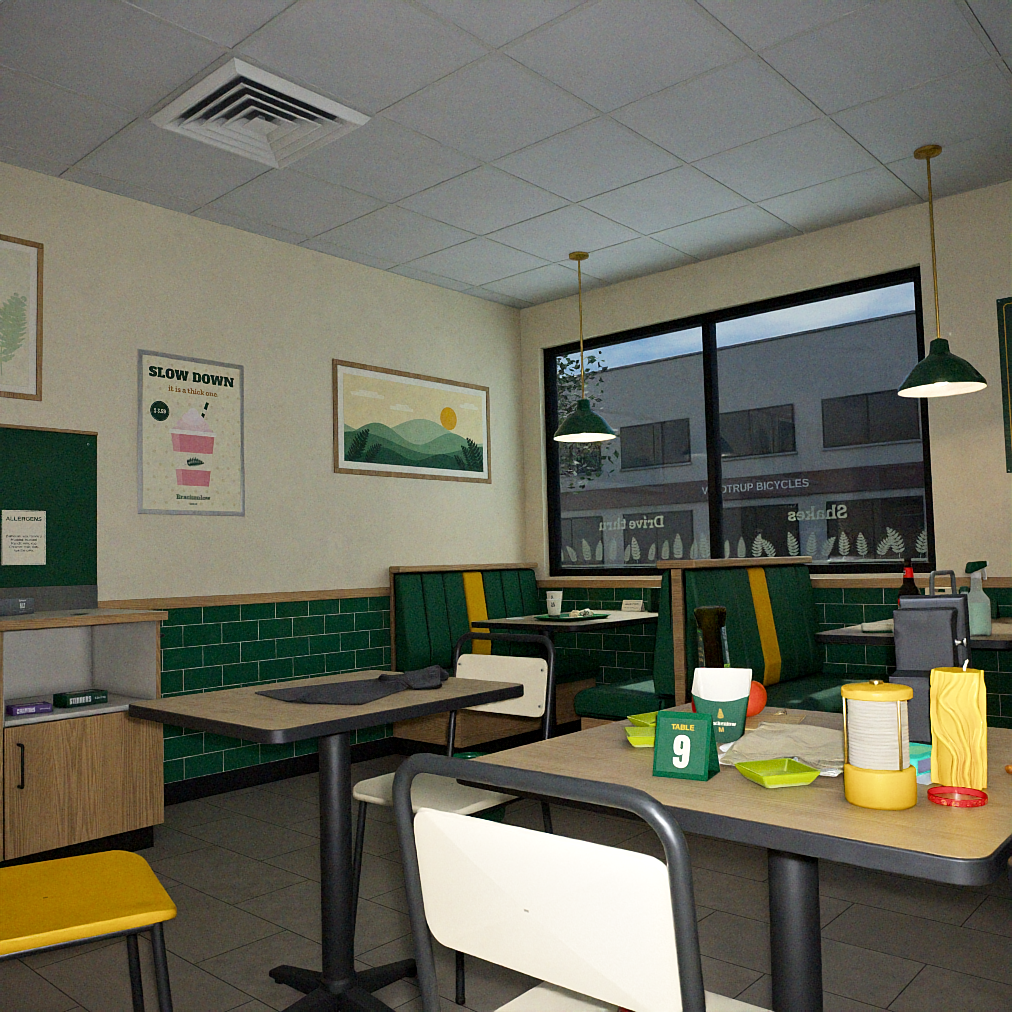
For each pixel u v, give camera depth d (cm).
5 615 333.1
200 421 427.5
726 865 308.9
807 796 115.4
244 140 348.1
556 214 441.8
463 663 275.9
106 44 287.1
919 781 120.8
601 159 381.6
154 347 412.7
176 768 408.3
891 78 319.9
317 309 482.7
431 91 322.6
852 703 111.8
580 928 89.6
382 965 238.2
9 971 237.8
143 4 267.2
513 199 422.0
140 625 352.5
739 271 500.5
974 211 420.2
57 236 382.4
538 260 509.4
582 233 468.5
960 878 90.1
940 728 118.7
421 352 537.9
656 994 85.7
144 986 228.3
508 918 95.5
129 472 400.7
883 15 281.6
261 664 444.3
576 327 575.7
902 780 108.2
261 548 448.9
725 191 418.1
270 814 386.8
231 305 443.8
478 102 331.3
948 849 93.1
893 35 292.8
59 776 312.8
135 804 332.3
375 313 512.8
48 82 307.9
